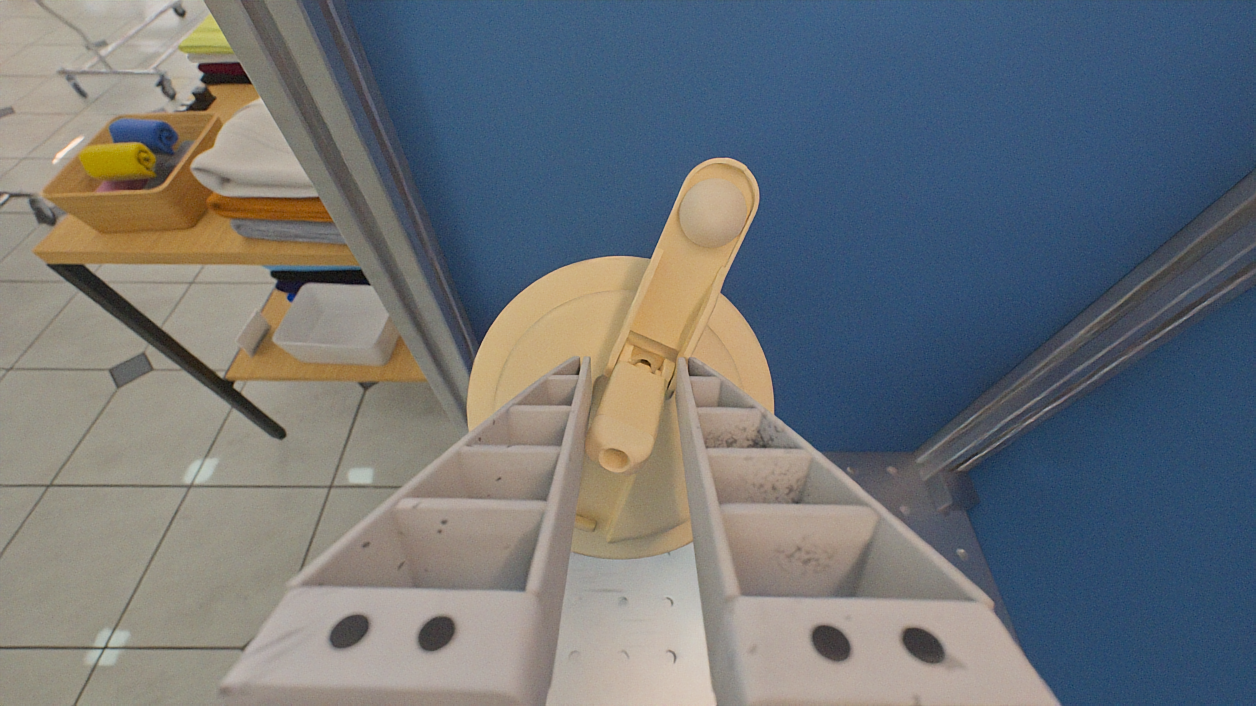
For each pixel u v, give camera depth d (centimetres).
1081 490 45.3
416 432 148.2
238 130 79.4
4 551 127.3
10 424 148.5
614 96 26.5
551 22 23.6
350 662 5.4
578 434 10.3
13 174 220.9
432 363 40.6
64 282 182.7
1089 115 27.4
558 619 7.7
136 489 137.2
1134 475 40.7
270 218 82.4
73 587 122.5
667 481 15.0
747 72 25.5
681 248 13.3
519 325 15.6
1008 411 48.9
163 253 85.3
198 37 113.3
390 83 26.0
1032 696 5.0
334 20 22.2
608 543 16.2
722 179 12.5
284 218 82.2
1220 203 31.8
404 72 25.5
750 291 39.2
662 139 28.6
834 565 8.0
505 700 5.2
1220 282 32.8
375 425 149.5
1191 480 36.6
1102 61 25.1
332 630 5.6
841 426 58.7
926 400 53.6
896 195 31.7
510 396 14.8
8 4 330.5
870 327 43.0
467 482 9.4
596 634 52.3
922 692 5.1
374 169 25.8
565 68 25.3
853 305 40.6
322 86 22.3
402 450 144.8
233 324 171.8
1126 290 37.6
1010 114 27.3
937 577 6.6
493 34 24.0
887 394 52.5
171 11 326.4
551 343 14.7
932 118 27.5
